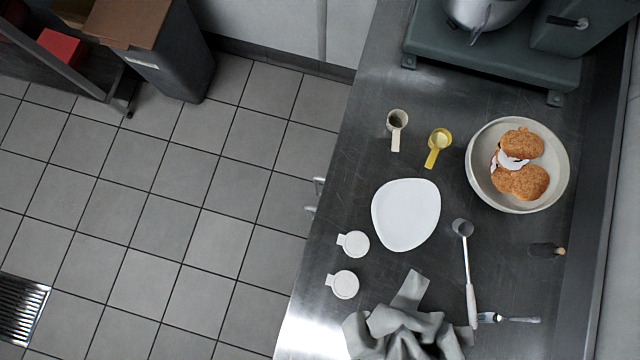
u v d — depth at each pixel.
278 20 1.580
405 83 0.942
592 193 0.821
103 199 1.803
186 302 1.700
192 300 1.702
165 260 1.740
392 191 0.873
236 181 1.816
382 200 0.868
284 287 1.709
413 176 0.892
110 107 1.750
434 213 0.857
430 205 0.864
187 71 1.639
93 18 1.333
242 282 1.718
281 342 0.817
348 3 1.347
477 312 0.826
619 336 0.676
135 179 1.822
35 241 1.765
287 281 1.715
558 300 0.830
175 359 1.650
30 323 1.840
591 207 0.811
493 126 0.853
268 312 1.688
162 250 1.750
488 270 0.845
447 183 0.887
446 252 0.854
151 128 1.877
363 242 0.826
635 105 0.799
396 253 0.854
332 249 0.858
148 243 1.757
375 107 0.929
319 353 0.812
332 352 0.812
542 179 0.828
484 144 0.862
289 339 0.818
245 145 1.853
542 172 0.833
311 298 0.836
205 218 1.779
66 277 1.729
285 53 1.839
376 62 0.954
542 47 0.871
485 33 0.904
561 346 0.783
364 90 0.939
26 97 1.919
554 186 0.822
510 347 0.810
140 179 1.822
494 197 0.832
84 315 1.693
